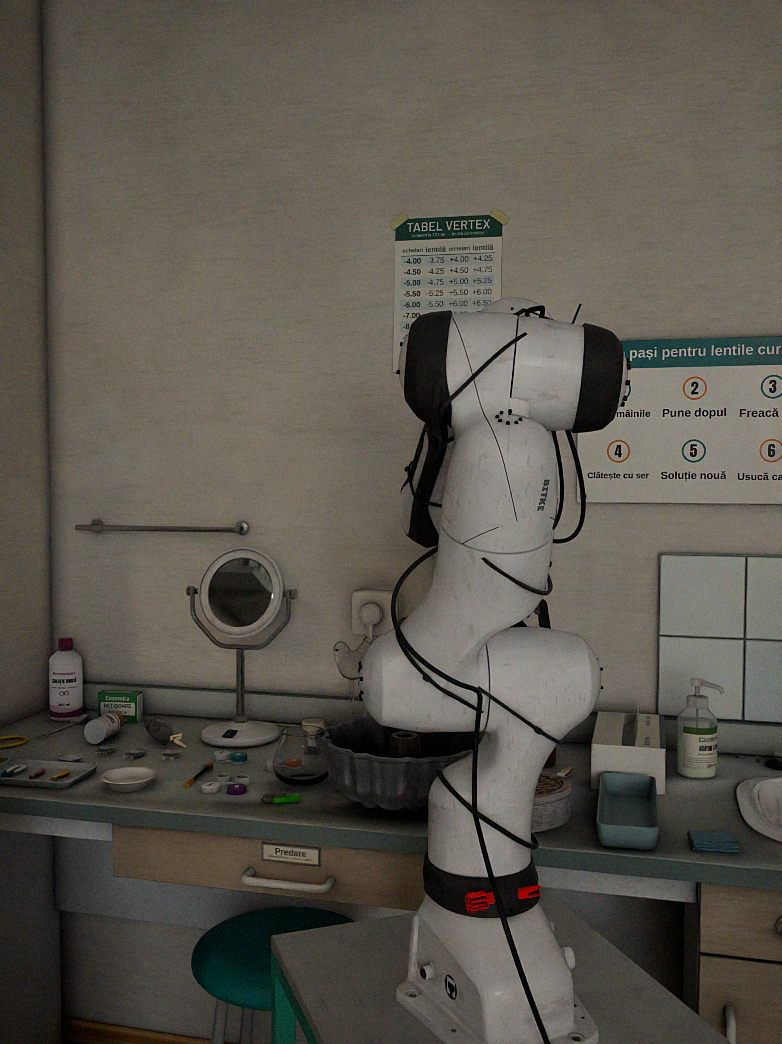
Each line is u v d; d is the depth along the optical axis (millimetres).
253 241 2008
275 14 1973
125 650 2127
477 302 1898
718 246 1786
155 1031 2153
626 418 1834
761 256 1769
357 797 1509
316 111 1961
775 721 1792
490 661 1005
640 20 1800
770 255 1765
